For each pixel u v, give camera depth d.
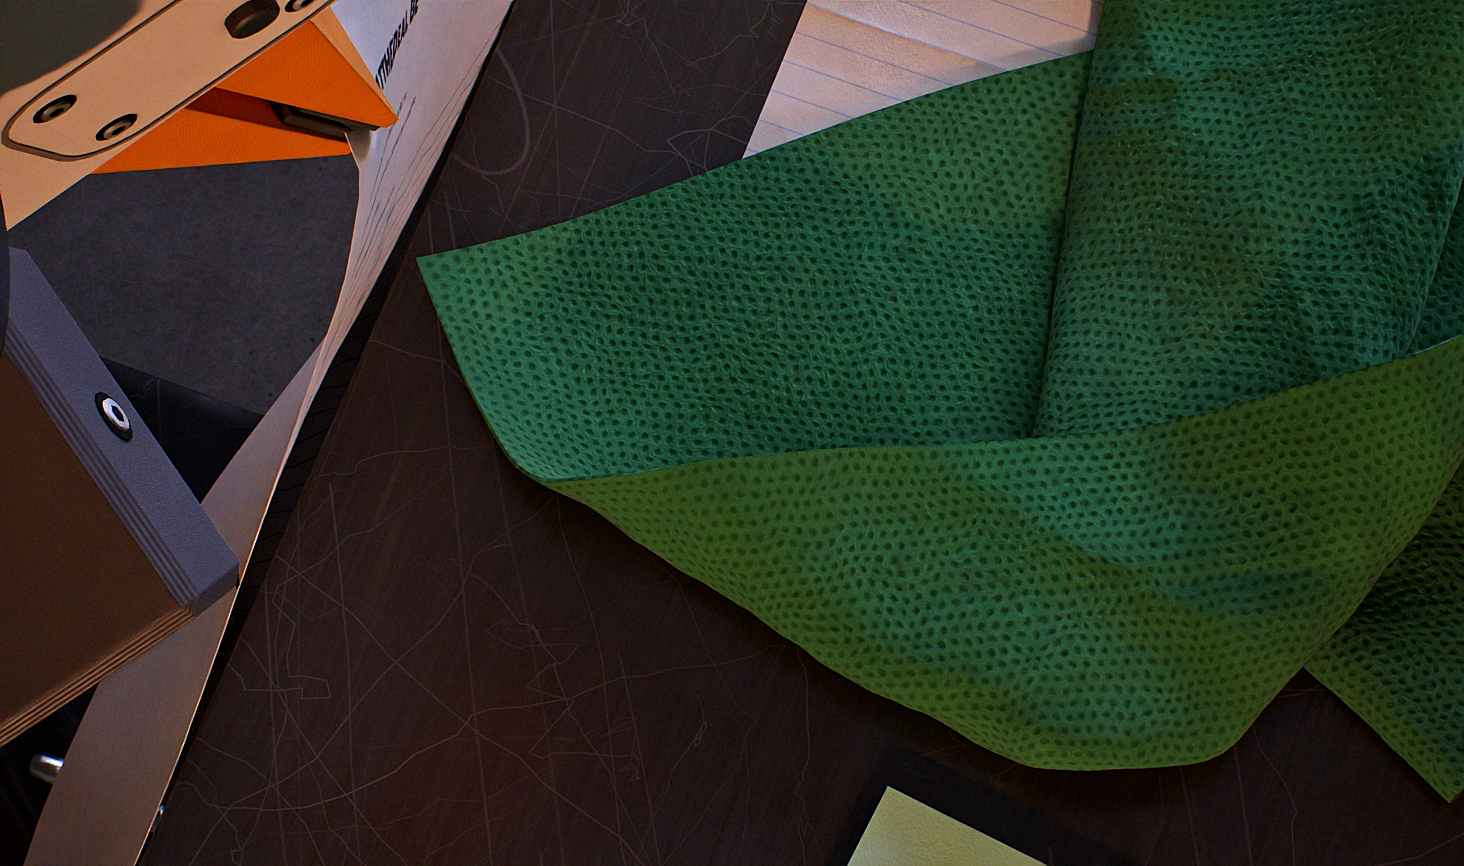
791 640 0.613
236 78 0.443
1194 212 0.633
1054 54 0.663
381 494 0.634
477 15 0.631
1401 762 0.617
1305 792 0.615
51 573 0.289
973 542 0.611
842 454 0.612
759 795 0.615
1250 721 0.605
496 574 0.629
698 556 0.615
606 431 0.636
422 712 0.620
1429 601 0.623
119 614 0.289
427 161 0.637
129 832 0.610
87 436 0.288
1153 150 0.642
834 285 0.646
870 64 0.662
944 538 0.612
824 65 0.662
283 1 0.368
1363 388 0.598
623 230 0.650
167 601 0.288
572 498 0.619
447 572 0.629
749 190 0.653
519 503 0.633
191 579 0.290
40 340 0.291
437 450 0.637
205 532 0.299
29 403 0.287
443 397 0.640
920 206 0.651
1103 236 0.639
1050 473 0.614
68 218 1.276
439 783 0.616
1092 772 0.616
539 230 0.650
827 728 0.619
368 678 0.623
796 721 0.620
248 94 0.453
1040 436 0.626
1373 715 0.614
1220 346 0.620
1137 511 0.610
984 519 0.613
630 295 0.646
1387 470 0.599
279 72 0.452
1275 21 0.646
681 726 0.619
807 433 0.636
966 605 0.607
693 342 0.642
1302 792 0.615
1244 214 0.629
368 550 0.631
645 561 0.630
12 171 0.368
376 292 0.743
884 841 0.609
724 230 0.650
